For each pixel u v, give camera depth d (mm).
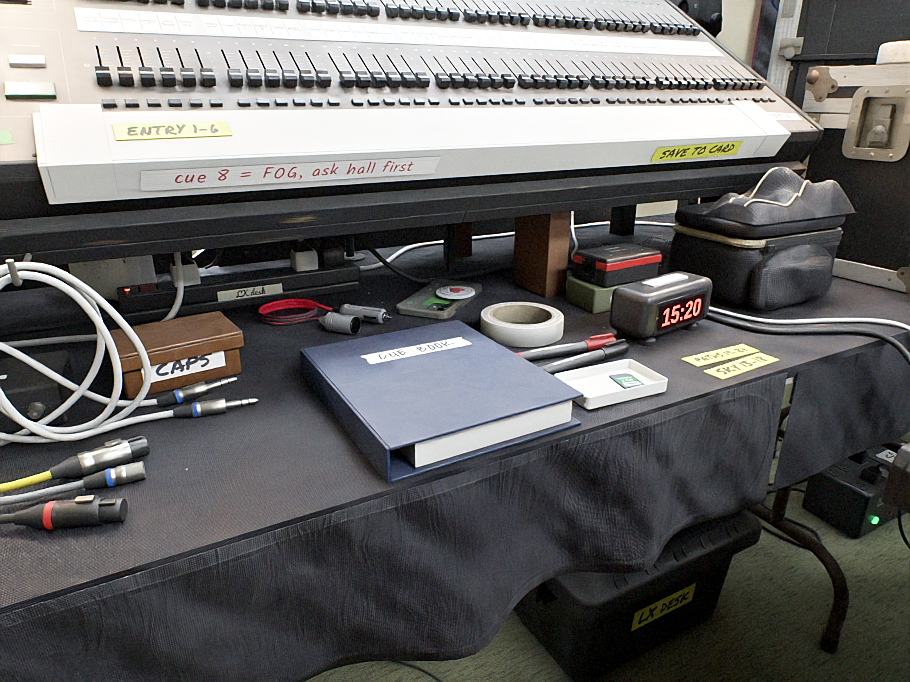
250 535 427
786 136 922
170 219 577
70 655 397
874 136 938
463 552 507
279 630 471
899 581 1394
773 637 1250
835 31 1200
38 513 420
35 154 515
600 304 847
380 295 936
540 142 723
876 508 1517
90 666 406
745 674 1170
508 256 1165
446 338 680
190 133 571
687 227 913
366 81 707
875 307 877
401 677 1166
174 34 684
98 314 525
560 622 1150
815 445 762
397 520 476
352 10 815
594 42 969
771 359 701
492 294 940
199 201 598
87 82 594
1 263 537
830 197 859
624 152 794
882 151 930
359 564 478
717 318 818
